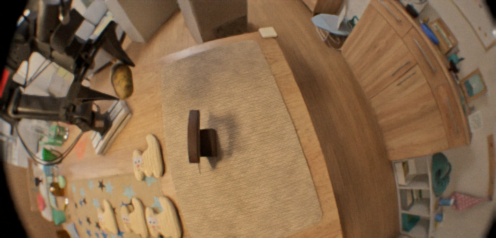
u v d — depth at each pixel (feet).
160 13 4.416
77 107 0.595
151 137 1.074
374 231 2.667
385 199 2.966
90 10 2.726
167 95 1.242
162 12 4.482
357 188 3.116
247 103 1.233
